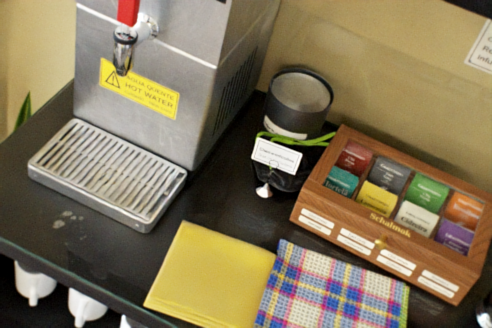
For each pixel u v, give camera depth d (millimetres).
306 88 1381
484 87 1343
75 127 1323
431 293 1282
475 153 1442
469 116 1394
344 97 1486
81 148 1290
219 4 1053
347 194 1322
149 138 1300
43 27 1722
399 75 1400
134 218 1211
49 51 1766
